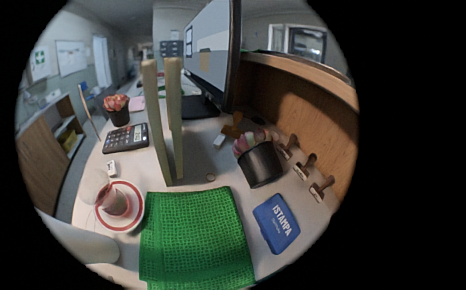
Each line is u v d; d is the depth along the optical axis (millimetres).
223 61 199
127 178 205
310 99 200
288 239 64
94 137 1395
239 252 81
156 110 107
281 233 80
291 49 1348
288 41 1303
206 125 373
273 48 1787
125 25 2862
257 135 180
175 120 133
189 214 147
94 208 121
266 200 144
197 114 405
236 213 138
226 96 221
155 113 108
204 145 297
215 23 181
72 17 598
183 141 309
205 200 166
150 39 7065
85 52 1495
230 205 151
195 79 411
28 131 272
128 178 205
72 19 631
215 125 374
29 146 268
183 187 199
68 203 506
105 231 100
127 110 358
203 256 84
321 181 136
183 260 79
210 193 175
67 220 358
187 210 153
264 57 207
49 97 609
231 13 122
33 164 278
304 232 62
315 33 575
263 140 178
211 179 213
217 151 278
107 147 255
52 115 825
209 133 338
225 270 58
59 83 928
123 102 322
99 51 2457
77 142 1144
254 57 240
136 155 261
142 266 63
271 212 120
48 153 521
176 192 185
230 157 260
